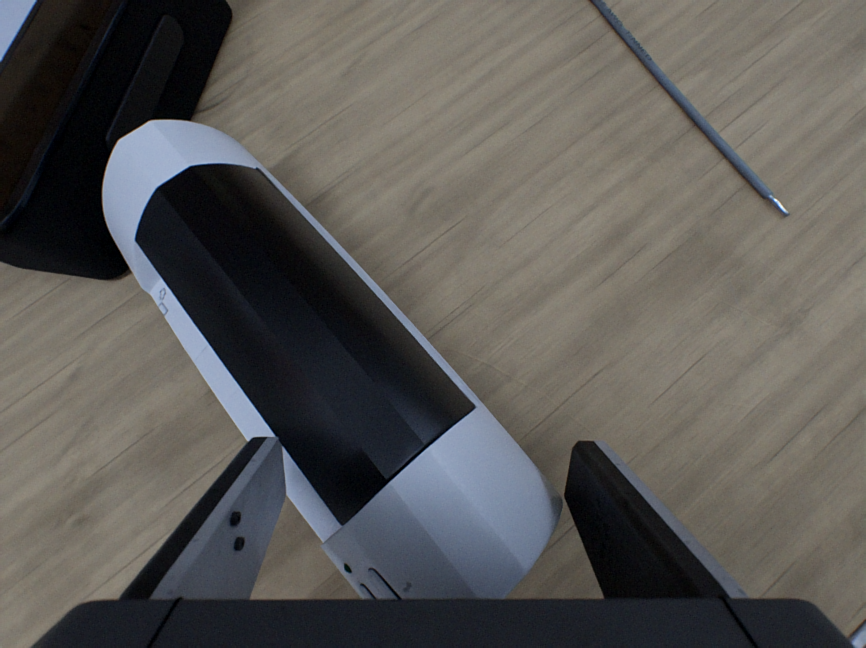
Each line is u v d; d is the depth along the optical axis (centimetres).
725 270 15.8
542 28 19.9
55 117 14.4
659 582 7.4
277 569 13.9
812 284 15.4
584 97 18.6
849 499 13.4
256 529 9.7
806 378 14.5
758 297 15.4
